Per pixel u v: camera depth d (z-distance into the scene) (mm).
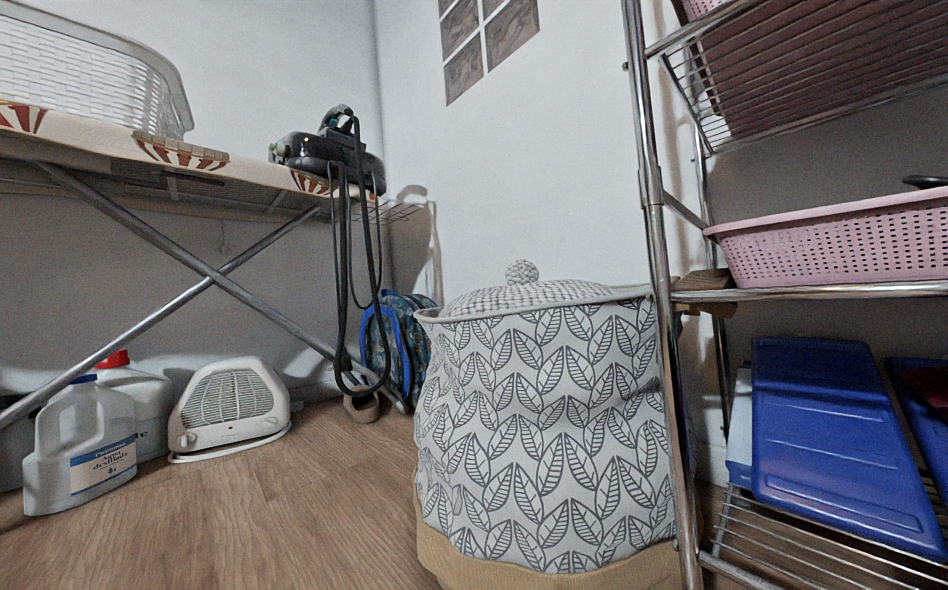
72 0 734
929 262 167
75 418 556
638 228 574
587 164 642
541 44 714
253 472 600
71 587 363
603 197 620
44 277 672
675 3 264
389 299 969
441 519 327
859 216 180
